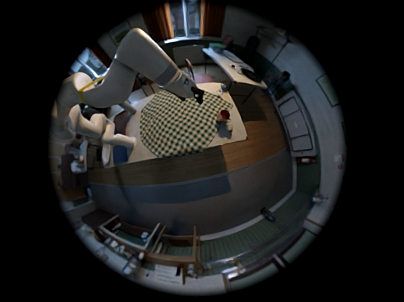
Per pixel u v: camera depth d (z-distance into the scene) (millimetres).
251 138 1324
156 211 1119
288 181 1155
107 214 856
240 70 726
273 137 1332
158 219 1087
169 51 1086
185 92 188
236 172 1237
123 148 550
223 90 636
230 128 515
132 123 590
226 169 1247
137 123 588
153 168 1249
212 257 451
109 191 1128
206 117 587
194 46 1029
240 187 1195
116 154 541
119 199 1114
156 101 618
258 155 1276
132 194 1158
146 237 673
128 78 77
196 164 1262
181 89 173
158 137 564
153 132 572
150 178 1222
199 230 1054
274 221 672
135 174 1227
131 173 1227
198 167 1255
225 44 807
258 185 1187
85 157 548
